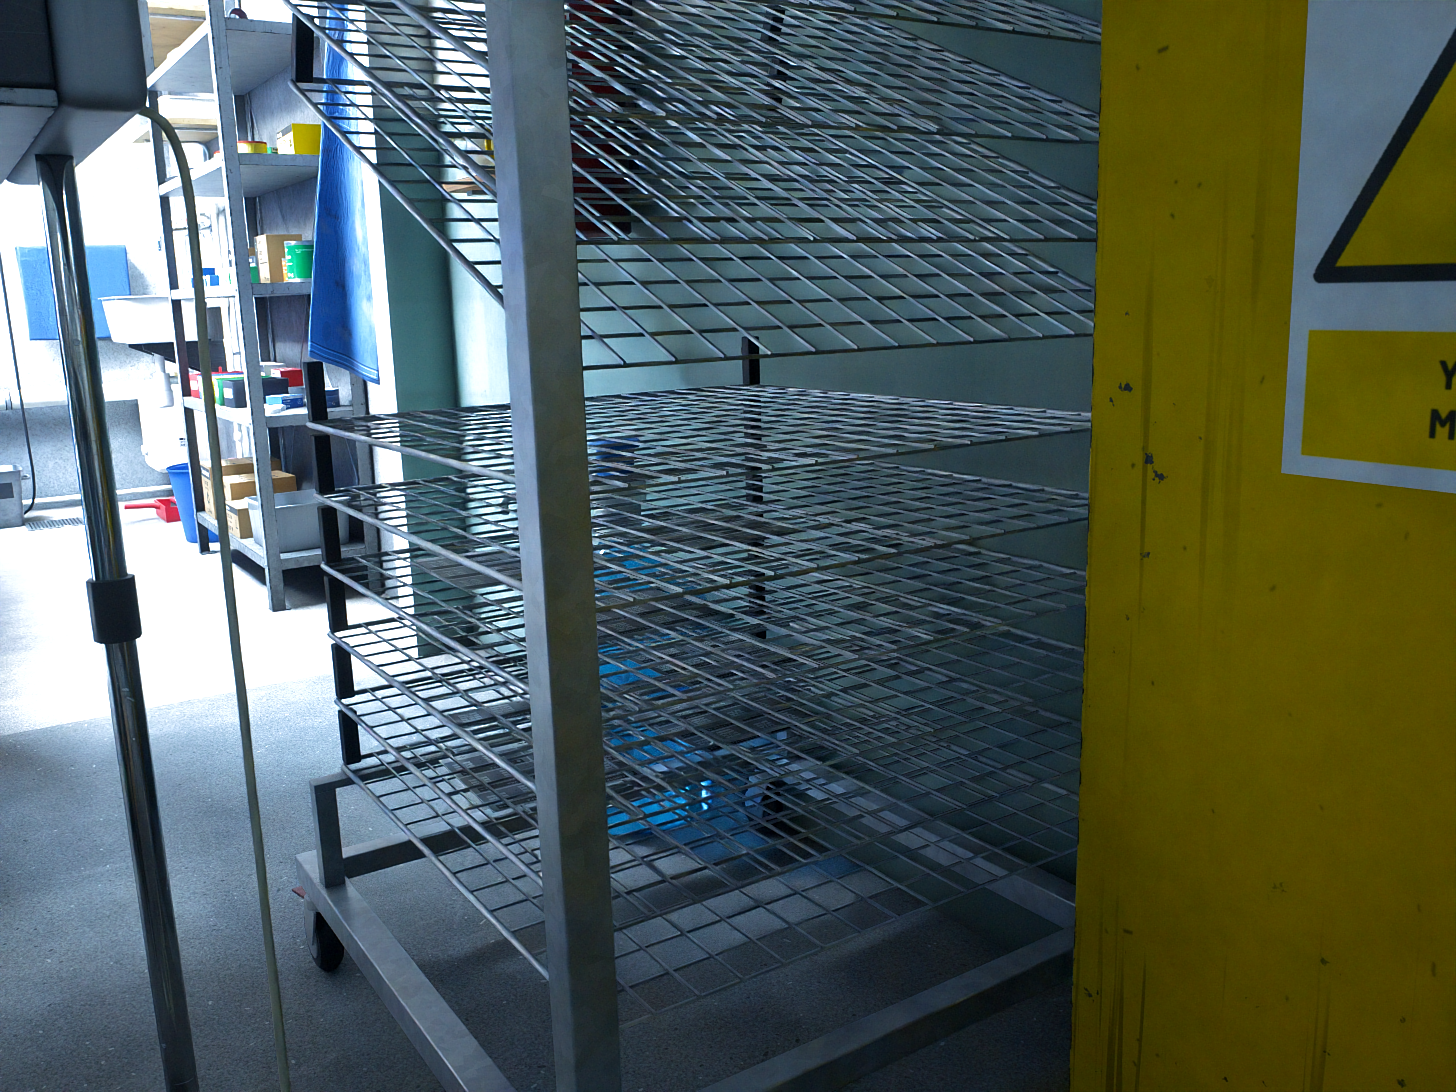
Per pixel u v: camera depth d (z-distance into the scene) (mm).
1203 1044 701
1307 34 568
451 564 1352
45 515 4942
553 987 844
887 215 1508
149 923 1017
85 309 920
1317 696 612
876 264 1538
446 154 1124
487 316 2578
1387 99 542
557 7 709
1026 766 1440
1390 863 592
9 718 2485
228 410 3415
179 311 3946
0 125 743
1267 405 613
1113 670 719
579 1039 831
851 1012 1394
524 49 703
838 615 1705
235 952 1561
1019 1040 1332
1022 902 1395
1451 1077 580
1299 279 589
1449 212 527
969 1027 1359
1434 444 547
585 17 1037
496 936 1584
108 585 953
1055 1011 1383
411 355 2718
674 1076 1290
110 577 957
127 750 985
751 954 1523
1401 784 582
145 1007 1443
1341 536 590
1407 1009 594
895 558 1586
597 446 1044
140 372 5224
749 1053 1325
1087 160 1247
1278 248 596
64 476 5125
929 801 1596
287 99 3588
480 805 1113
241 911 1667
